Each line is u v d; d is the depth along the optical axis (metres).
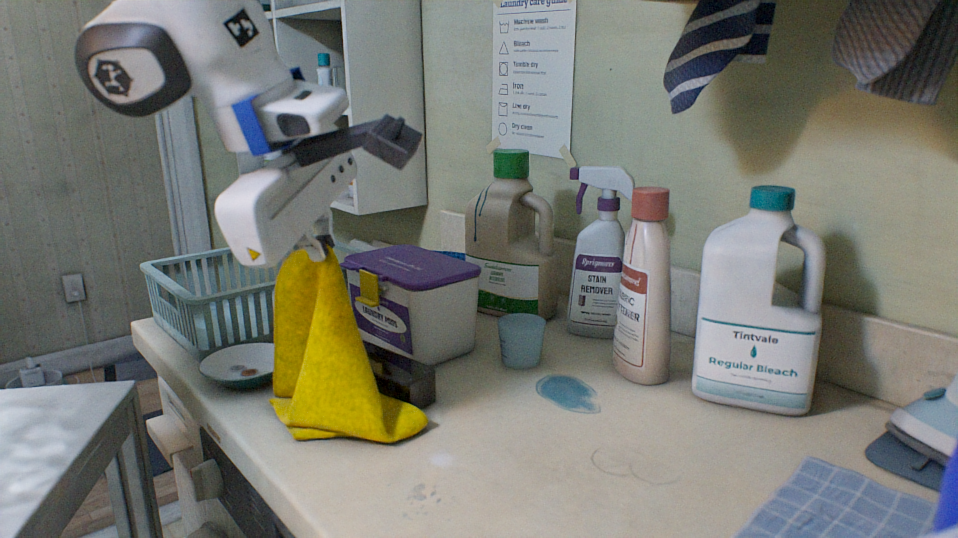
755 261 0.743
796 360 0.753
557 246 1.191
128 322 3.176
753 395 0.783
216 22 0.580
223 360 0.907
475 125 1.333
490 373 0.897
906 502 0.620
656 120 1.004
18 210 2.806
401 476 0.672
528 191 1.058
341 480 0.666
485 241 1.073
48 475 0.648
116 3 0.591
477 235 1.080
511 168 1.037
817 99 0.819
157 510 0.898
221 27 0.583
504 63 1.230
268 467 0.690
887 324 0.788
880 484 0.646
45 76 2.767
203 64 0.598
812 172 0.841
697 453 0.706
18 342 2.908
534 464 0.690
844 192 0.816
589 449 0.716
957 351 0.737
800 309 0.766
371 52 1.342
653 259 0.819
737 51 0.744
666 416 0.781
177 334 0.987
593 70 1.078
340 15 1.487
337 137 0.641
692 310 0.996
